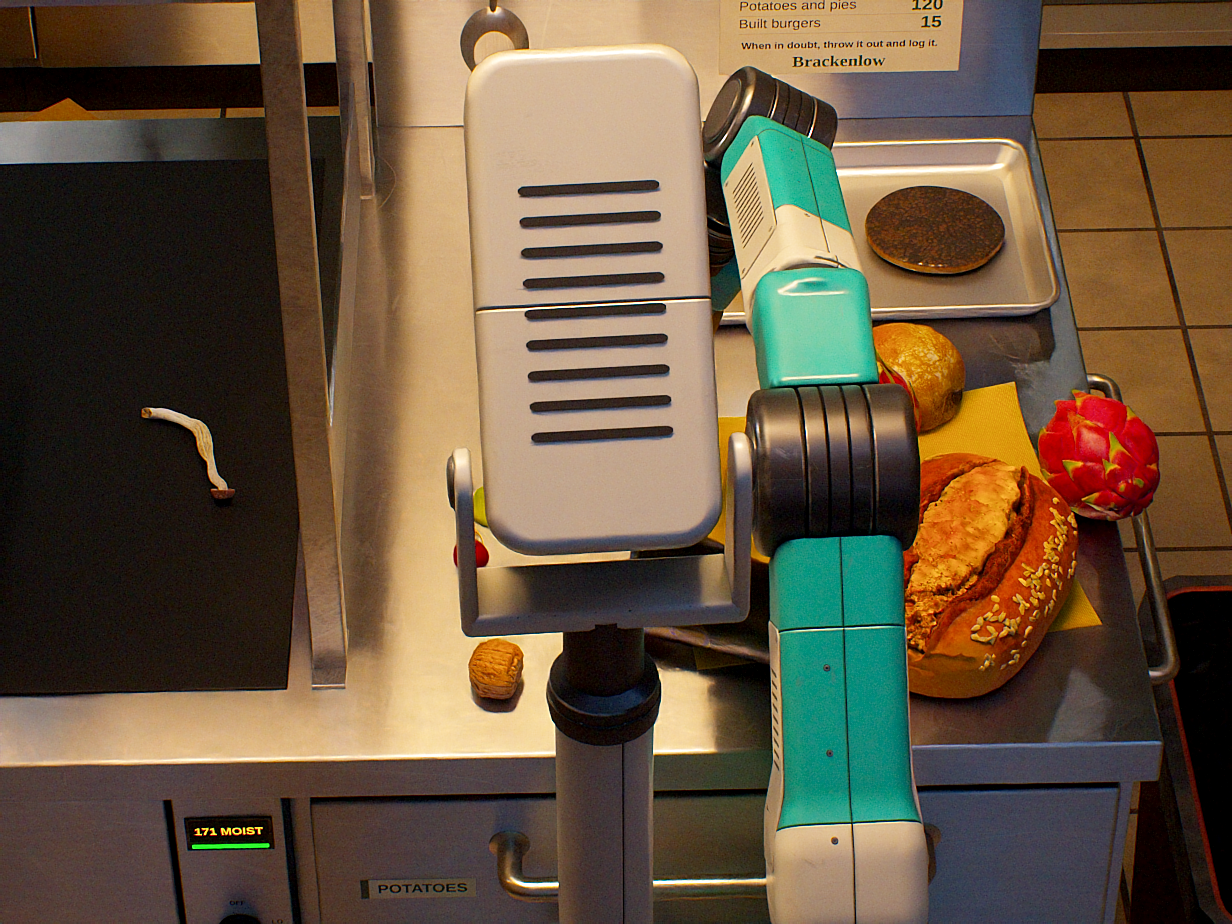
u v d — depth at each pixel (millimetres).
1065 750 2373
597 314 1624
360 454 2623
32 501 2580
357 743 2379
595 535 1621
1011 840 2447
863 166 2902
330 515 2338
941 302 2762
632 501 1623
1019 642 2381
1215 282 4269
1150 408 4078
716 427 1632
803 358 2028
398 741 2380
